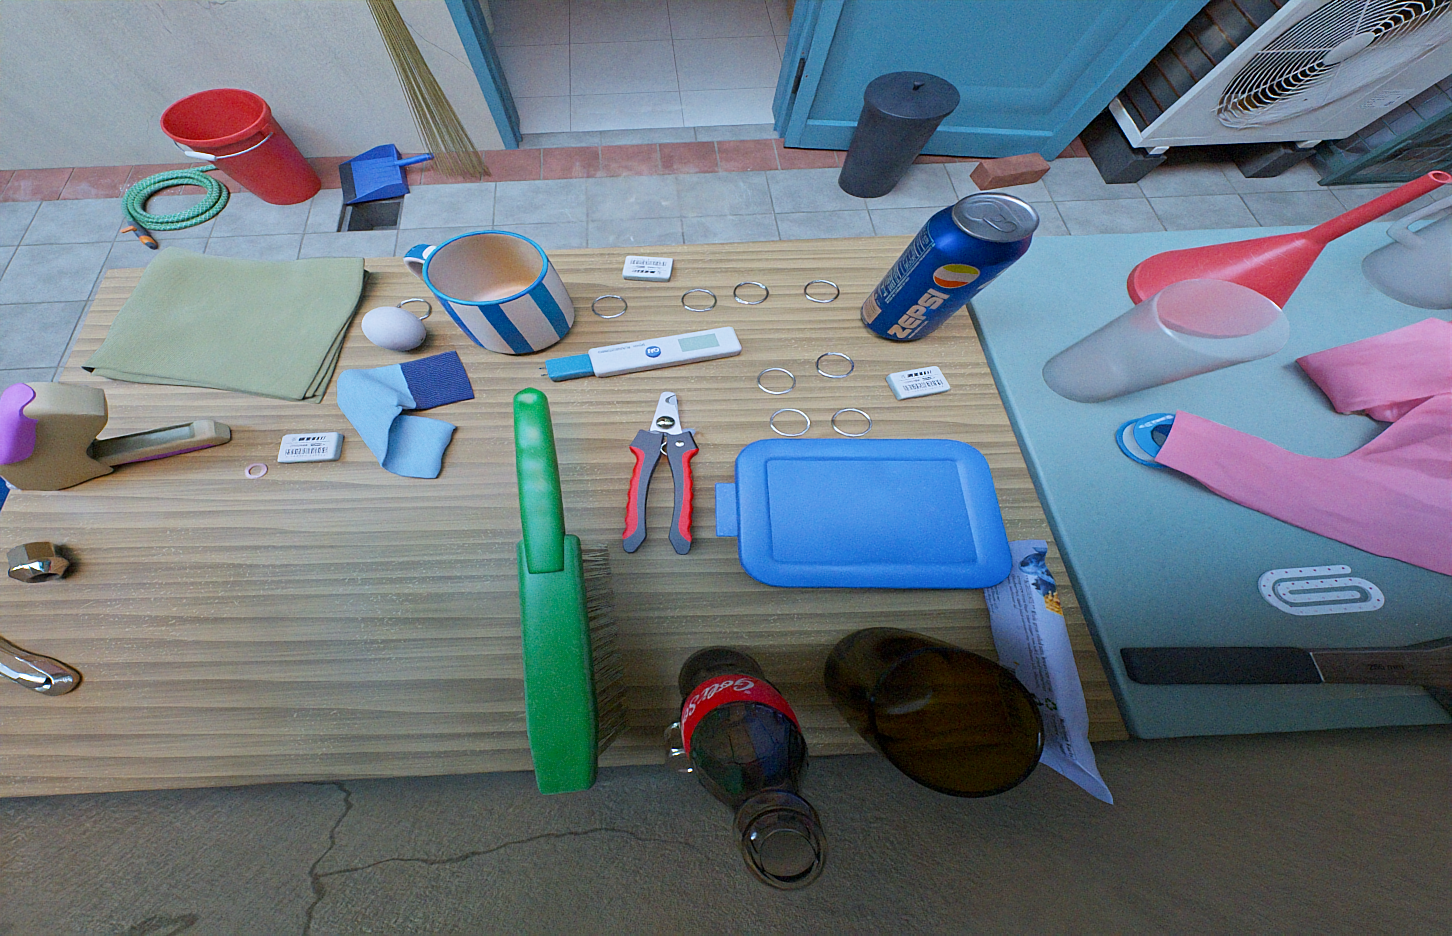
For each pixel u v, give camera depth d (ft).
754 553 0.861
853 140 4.380
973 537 0.875
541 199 4.867
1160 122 4.193
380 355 1.208
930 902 0.554
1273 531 1.023
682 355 1.148
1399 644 0.940
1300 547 1.010
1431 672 0.885
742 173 4.973
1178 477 1.070
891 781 0.837
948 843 0.660
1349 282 1.261
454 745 0.893
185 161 5.100
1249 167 4.830
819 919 0.537
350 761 0.885
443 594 0.993
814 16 3.981
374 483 1.083
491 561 1.017
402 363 1.190
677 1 6.102
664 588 0.993
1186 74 3.974
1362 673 0.887
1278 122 4.239
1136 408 1.133
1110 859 0.612
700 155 5.076
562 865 0.652
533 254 1.086
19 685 0.938
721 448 1.106
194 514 1.061
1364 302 1.237
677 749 0.789
